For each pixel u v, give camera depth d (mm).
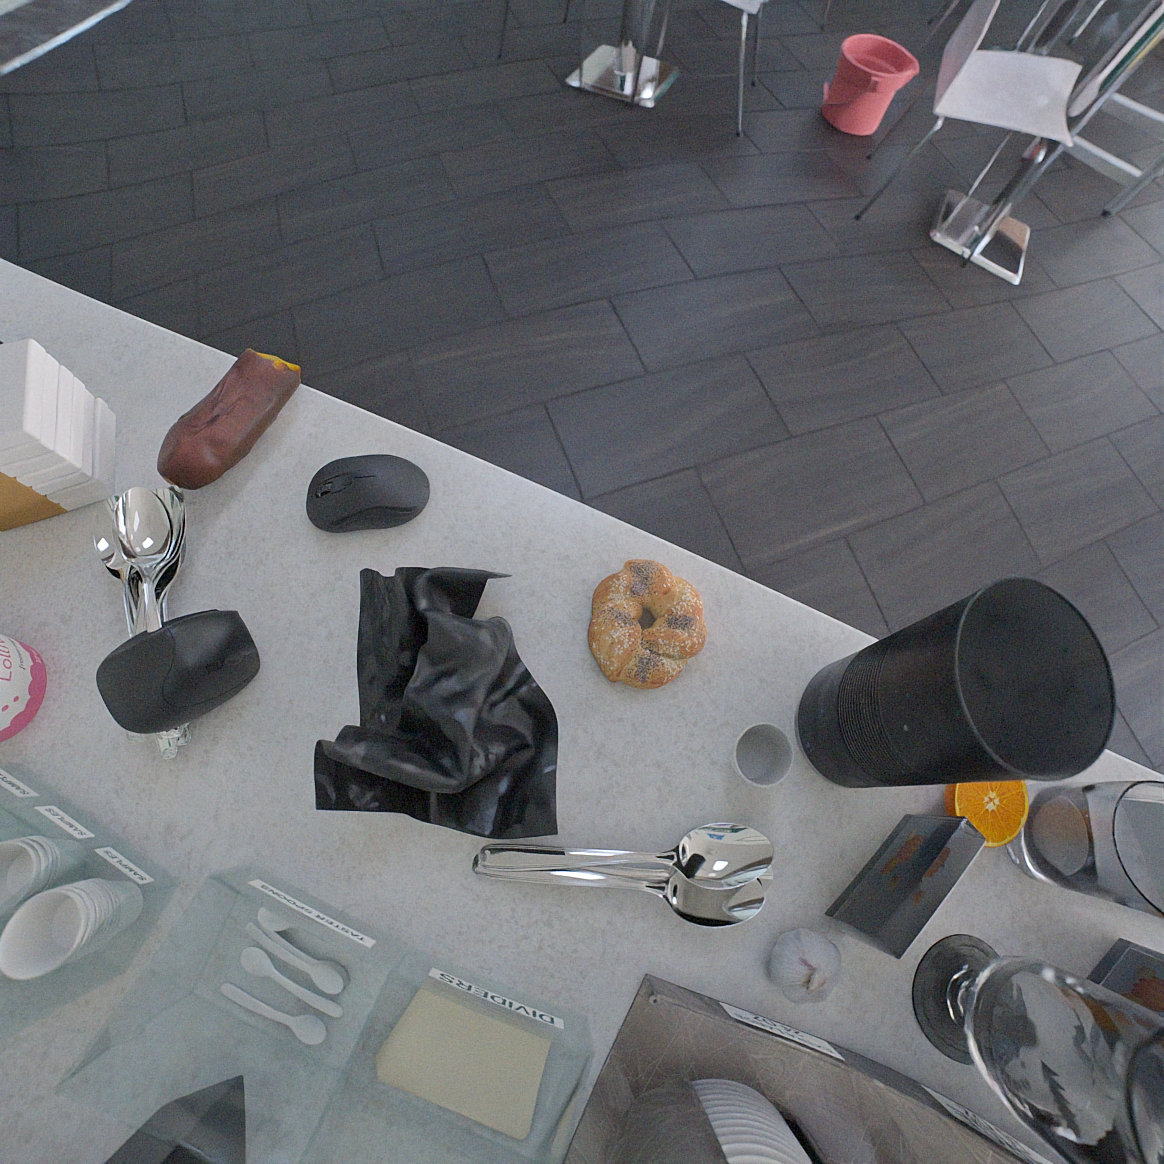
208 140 1949
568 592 460
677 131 2074
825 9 2428
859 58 2086
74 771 386
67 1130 318
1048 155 1669
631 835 402
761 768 417
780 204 1952
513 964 367
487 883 385
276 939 351
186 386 507
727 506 1504
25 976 289
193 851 375
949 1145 335
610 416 1574
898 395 1674
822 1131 333
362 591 417
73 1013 335
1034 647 298
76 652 417
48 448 386
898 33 2535
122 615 430
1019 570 1500
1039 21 2631
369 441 495
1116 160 2026
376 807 356
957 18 2616
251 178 1875
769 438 1583
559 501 485
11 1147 316
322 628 439
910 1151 332
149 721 348
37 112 1947
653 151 2012
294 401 506
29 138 1897
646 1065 343
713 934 380
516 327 1662
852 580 1456
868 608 1433
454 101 2080
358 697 423
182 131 1963
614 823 404
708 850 391
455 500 481
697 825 406
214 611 381
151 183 1853
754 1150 272
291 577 451
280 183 1867
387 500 442
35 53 2050
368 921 370
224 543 457
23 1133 318
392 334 1634
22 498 419
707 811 410
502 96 2105
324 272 1714
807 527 1499
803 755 425
